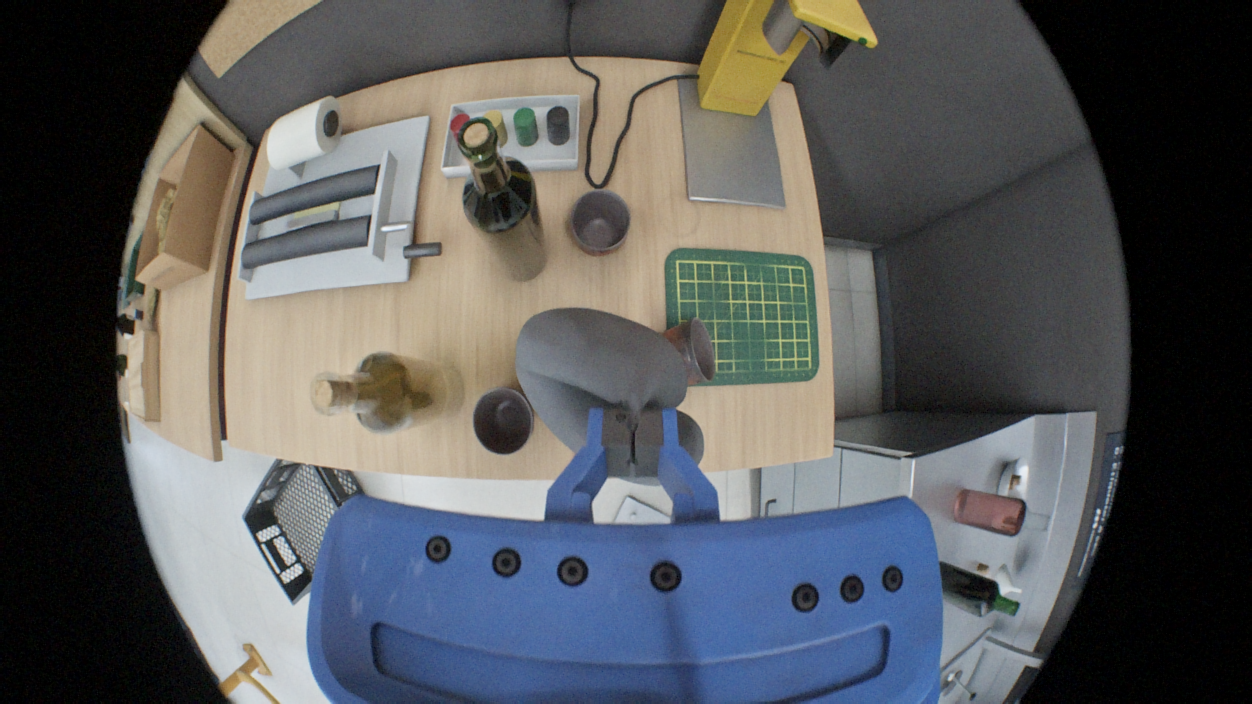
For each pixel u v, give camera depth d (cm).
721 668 8.3
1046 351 65.6
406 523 10.7
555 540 10.7
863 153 86.1
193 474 116.1
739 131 60.8
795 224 61.4
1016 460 61.4
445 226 55.7
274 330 51.2
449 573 9.8
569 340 20.2
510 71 58.4
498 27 51.2
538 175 57.6
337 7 33.7
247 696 93.1
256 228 48.7
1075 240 45.5
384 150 49.3
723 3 47.4
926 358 129.4
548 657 8.4
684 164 60.1
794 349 59.6
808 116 75.4
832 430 59.8
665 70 61.1
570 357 19.3
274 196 46.0
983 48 32.7
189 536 108.5
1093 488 31.7
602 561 10.3
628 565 10.2
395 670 7.7
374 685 6.8
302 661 118.4
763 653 8.3
